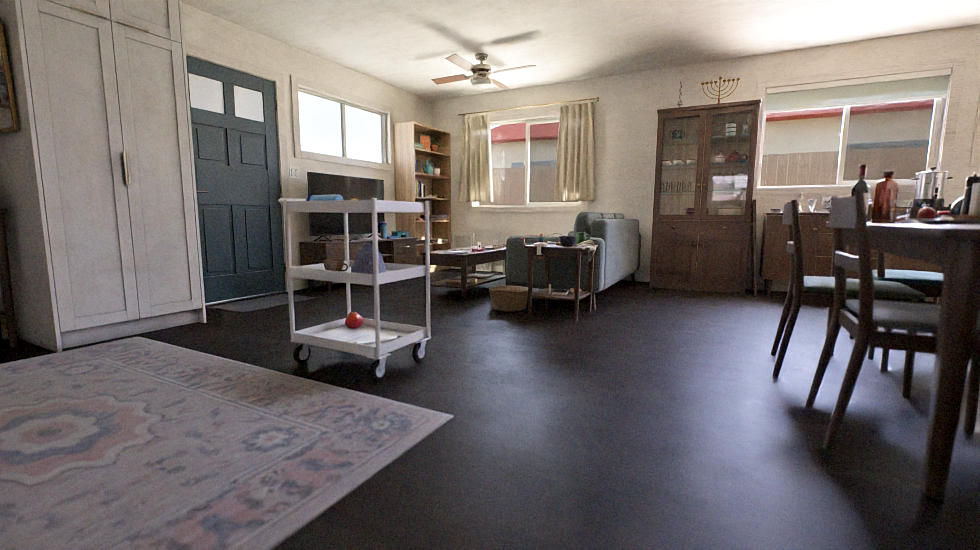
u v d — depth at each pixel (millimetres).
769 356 2508
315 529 1108
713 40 4228
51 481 1293
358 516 1157
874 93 4223
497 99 6017
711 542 1071
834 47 4313
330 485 1281
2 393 1924
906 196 4189
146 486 1271
